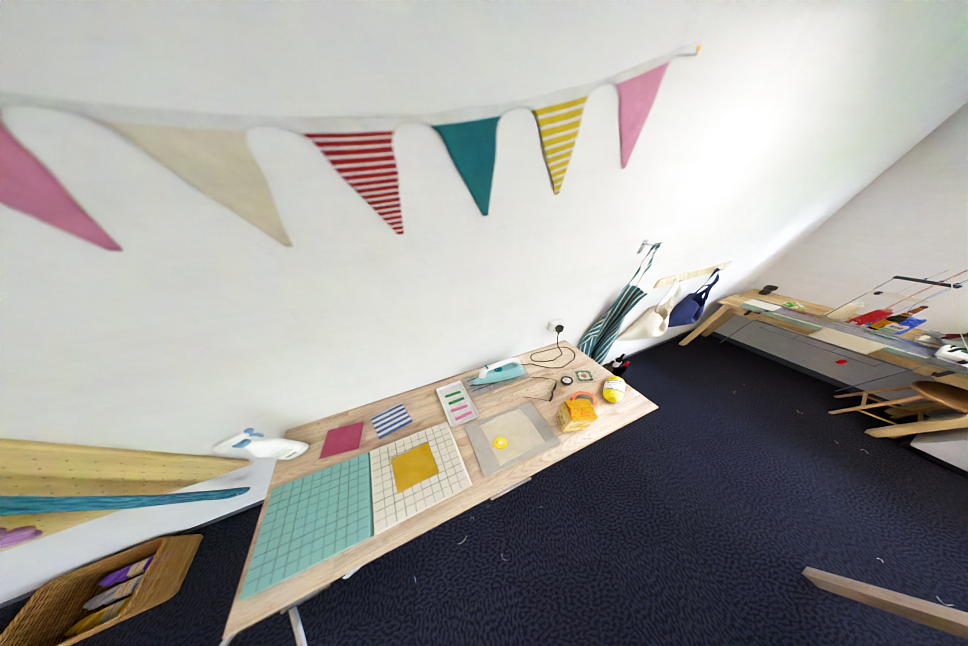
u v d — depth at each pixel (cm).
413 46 30.1
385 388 90.4
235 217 35.6
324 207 39.1
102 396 48.3
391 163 38.0
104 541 92.5
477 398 93.6
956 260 122.7
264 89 28.0
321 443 79.3
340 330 60.2
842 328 137.4
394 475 67.7
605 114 46.0
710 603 93.0
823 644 84.0
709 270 132.0
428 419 86.0
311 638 89.4
